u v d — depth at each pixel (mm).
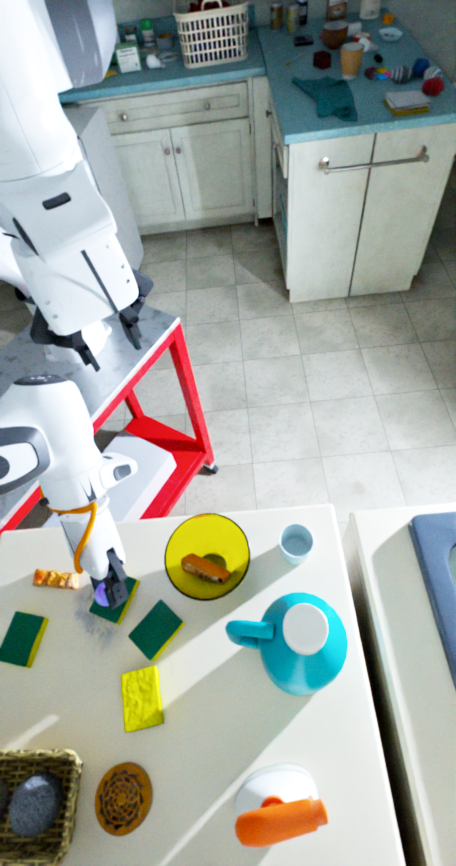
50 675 749
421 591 765
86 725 704
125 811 622
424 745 648
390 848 592
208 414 2141
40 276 402
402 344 2268
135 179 2644
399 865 582
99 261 423
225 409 2148
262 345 2360
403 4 2511
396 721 673
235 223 3016
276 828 415
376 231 2173
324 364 2245
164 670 736
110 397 1081
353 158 1881
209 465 1870
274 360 2292
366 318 2396
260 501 1862
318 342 2333
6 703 732
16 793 612
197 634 762
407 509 849
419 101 1748
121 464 642
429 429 1975
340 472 1901
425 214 2111
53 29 340
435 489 1816
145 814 621
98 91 2250
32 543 886
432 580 751
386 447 1946
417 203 2063
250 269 2726
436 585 746
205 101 2333
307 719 680
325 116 1825
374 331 2337
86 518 611
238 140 2498
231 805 632
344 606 764
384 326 2350
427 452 1913
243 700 702
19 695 737
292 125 1815
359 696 690
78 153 350
